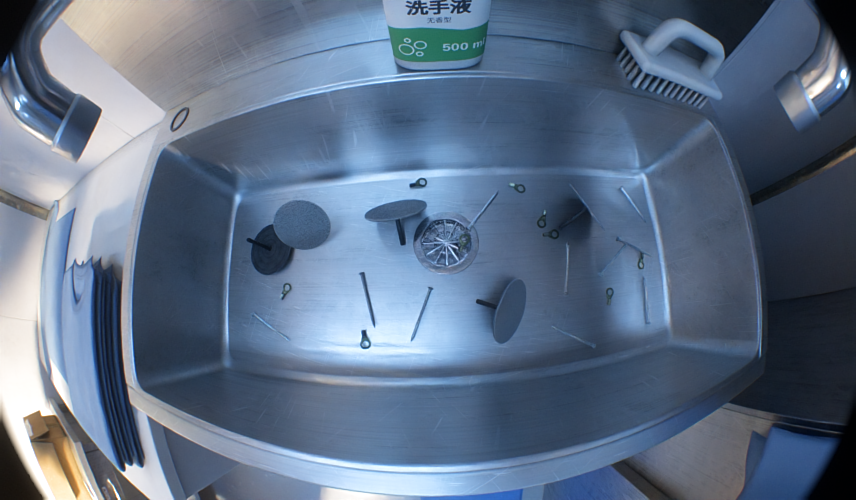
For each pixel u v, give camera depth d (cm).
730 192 18.2
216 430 14.7
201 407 17.3
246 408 19.9
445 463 14.2
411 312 32.9
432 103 24.0
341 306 33.5
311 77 21.4
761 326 13.0
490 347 31.4
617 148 29.7
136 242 19.3
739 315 16.6
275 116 23.2
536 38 21.3
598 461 12.9
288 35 19.3
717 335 19.8
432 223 35.4
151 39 12.2
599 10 15.9
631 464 38.2
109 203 27.6
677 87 17.7
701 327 23.0
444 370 31.1
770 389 13.2
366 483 13.6
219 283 34.0
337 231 35.8
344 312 33.3
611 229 33.7
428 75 20.6
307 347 32.5
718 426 18.9
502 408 22.4
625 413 15.7
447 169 36.4
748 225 15.8
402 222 35.5
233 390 23.6
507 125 27.3
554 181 35.7
